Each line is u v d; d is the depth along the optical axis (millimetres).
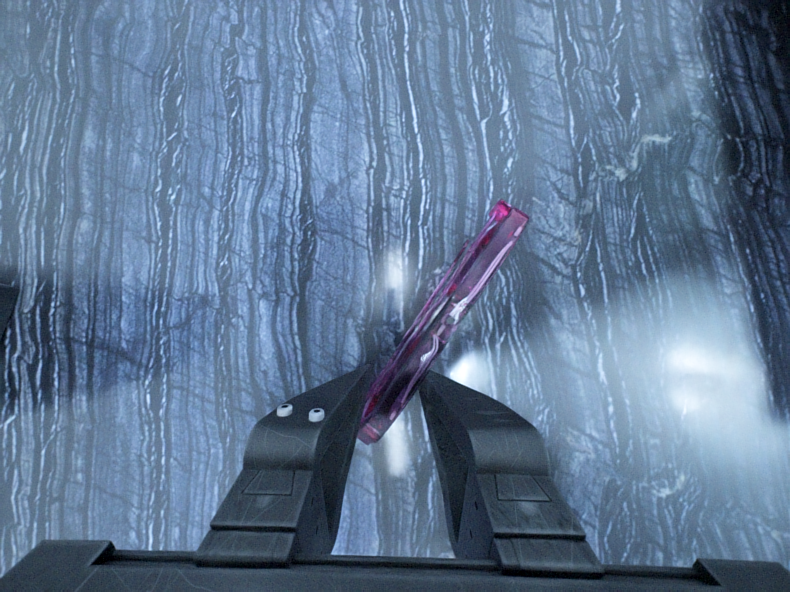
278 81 197
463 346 173
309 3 202
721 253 173
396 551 162
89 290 186
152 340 181
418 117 190
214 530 52
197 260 185
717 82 184
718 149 179
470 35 194
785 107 180
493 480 60
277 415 73
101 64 203
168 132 196
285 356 176
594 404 166
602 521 160
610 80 187
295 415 73
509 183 182
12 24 210
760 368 165
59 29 208
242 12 203
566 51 190
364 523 164
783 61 184
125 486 172
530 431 65
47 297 187
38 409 179
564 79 188
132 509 171
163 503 170
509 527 51
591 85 187
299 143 191
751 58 185
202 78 199
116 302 185
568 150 183
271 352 177
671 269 173
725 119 181
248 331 179
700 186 177
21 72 205
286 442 64
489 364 171
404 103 191
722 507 158
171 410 176
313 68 197
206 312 181
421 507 164
